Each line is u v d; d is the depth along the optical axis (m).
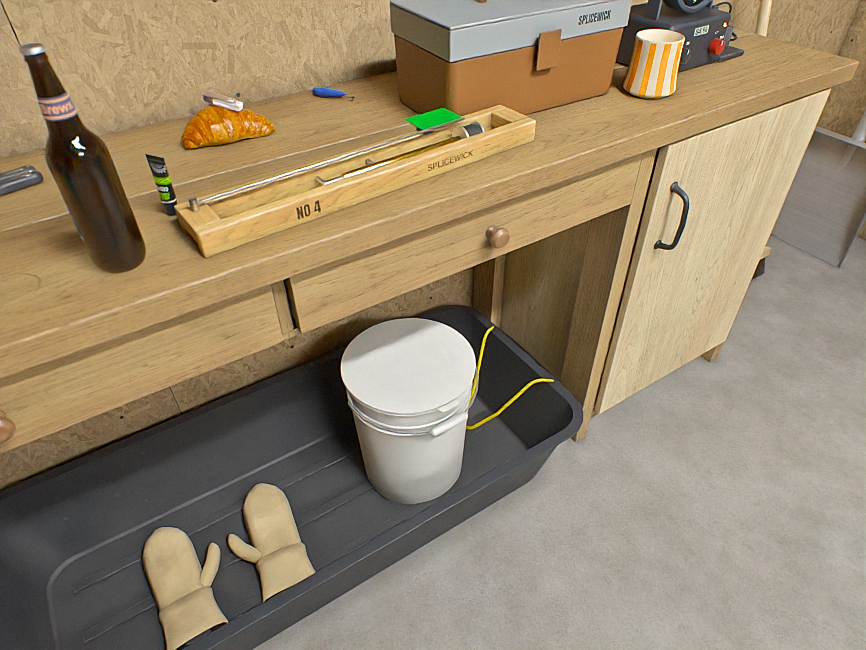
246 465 1.485
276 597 1.046
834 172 2.121
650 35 1.076
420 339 1.337
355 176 0.791
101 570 1.303
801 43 1.970
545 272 1.471
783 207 2.275
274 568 1.263
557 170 0.904
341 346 1.572
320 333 1.505
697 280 1.390
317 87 1.096
